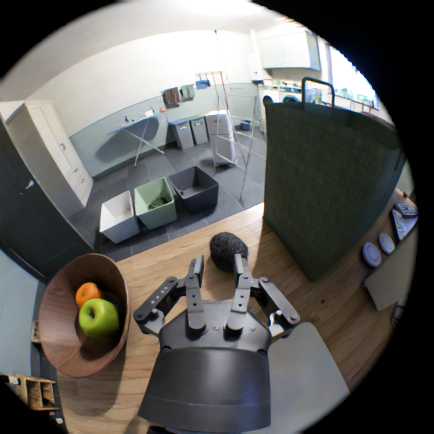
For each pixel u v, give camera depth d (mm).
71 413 110
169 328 104
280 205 244
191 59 2011
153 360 198
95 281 298
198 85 2473
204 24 1227
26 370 595
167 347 92
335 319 152
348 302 157
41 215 1178
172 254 333
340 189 112
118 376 181
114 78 1947
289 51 1114
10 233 1064
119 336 219
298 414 73
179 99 2553
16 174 835
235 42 1740
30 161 1596
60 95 1737
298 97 1581
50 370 766
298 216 207
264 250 283
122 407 137
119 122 2626
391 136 90
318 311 175
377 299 112
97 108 2261
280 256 265
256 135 2916
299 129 132
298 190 185
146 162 3068
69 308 266
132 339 228
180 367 59
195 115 2897
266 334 86
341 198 114
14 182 855
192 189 2001
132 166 3142
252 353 62
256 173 1941
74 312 269
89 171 3090
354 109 974
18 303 984
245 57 2041
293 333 168
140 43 1536
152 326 113
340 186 110
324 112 180
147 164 2975
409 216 139
